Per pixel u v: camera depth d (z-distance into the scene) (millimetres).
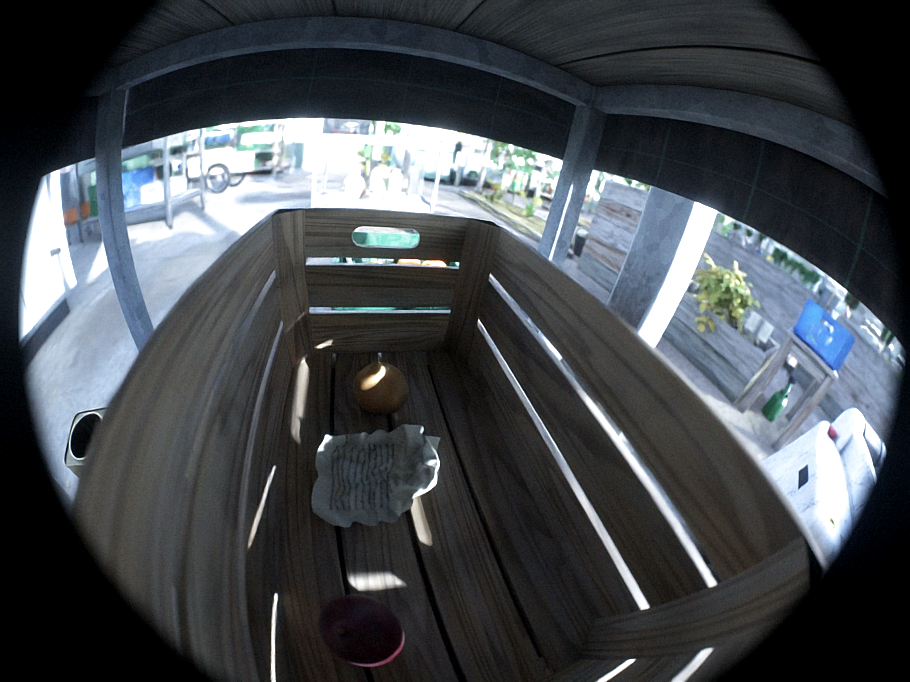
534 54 279
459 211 2950
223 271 161
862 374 585
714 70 131
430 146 1593
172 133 235
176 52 120
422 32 239
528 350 308
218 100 249
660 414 153
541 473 275
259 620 86
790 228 158
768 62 65
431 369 452
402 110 370
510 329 345
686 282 423
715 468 108
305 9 161
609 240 1690
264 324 263
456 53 267
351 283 377
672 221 369
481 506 271
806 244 141
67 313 425
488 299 402
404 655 120
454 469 307
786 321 1393
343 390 373
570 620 158
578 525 211
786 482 249
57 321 347
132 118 169
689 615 72
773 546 53
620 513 170
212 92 236
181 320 107
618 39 169
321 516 216
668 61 165
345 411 344
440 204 3129
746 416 834
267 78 266
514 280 335
